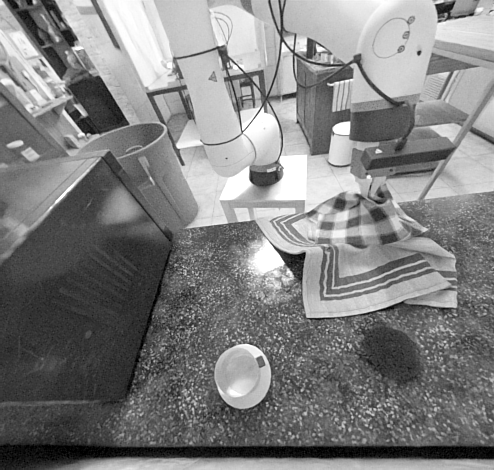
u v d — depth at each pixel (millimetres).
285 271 471
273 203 808
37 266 244
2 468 281
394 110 327
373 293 402
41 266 248
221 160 630
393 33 283
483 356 317
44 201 282
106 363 319
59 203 280
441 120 1500
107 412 345
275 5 430
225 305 439
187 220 1830
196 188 2257
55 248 267
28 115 1249
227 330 404
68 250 283
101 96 2758
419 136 1795
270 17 457
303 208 798
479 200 519
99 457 323
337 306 396
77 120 3701
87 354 291
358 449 328
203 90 500
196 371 365
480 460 260
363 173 408
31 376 225
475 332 339
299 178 854
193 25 414
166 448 371
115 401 327
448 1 2526
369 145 383
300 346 365
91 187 334
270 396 326
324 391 319
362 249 435
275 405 317
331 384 324
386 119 339
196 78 482
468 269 409
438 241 460
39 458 327
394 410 293
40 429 344
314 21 420
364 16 376
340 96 1815
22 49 3343
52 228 267
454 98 2252
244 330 399
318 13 408
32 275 238
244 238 558
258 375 306
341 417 297
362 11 376
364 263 446
